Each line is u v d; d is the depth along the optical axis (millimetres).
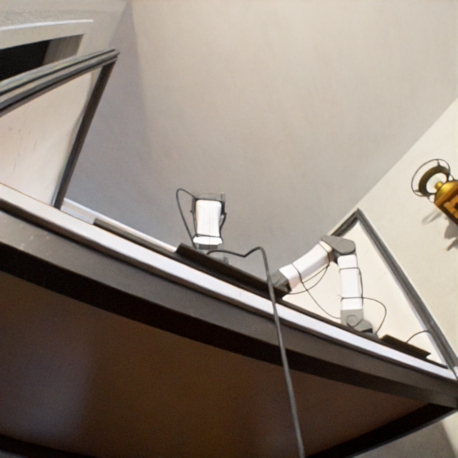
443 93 1925
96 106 990
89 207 2379
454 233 1628
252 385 555
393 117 2033
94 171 2186
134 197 2346
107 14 1363
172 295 343
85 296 308
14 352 459
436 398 580
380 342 566
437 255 1673
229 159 2189
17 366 490
